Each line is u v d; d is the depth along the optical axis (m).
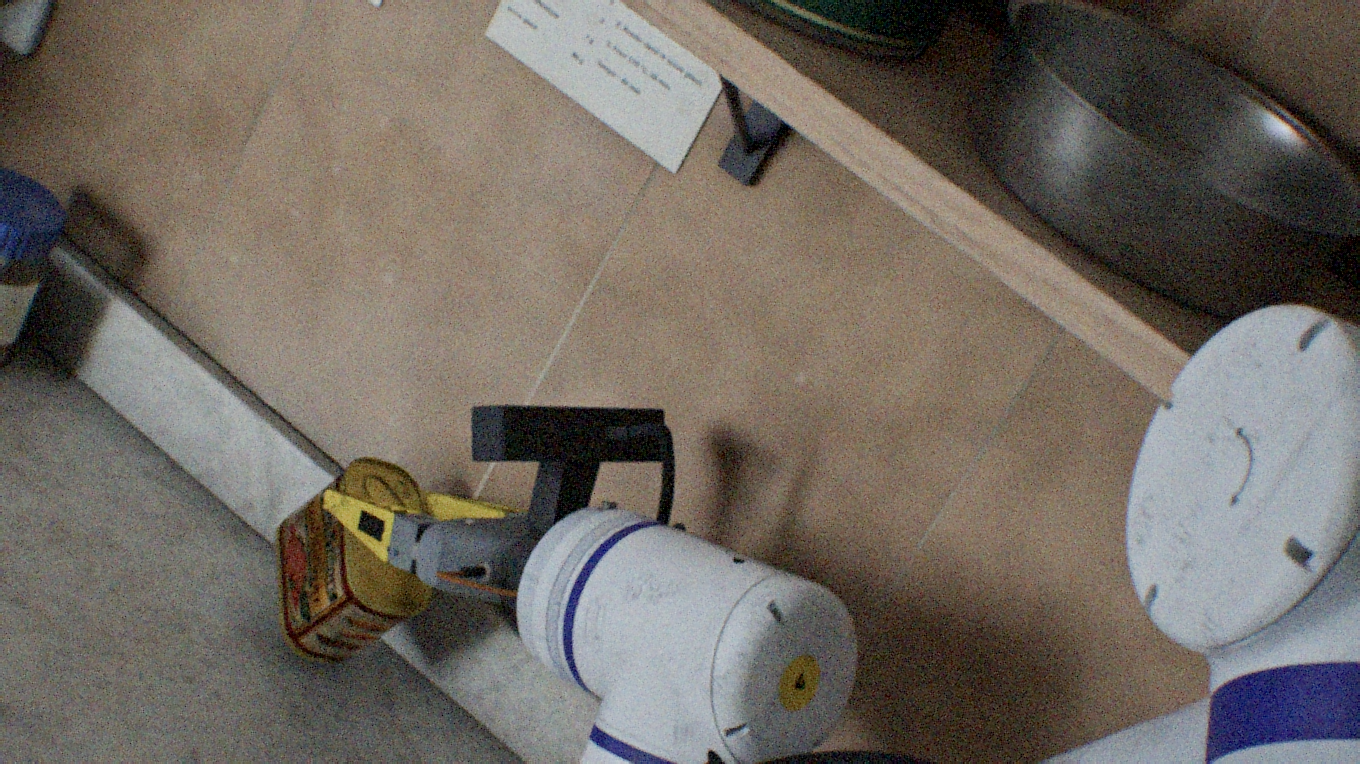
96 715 1.480
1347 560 0.814
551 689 1.609
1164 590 0.875
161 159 1.699
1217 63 1.337
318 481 1.665
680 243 1.518
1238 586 0.838
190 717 1.517
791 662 1.318
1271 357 0.859
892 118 1.200
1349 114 1.308
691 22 1.214
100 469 1.678
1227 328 0.888
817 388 1.494
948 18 1.372
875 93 1.218
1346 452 0.812
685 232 1.515
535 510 1.458
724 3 1.223
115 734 1.474
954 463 1.461
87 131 1.725
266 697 1.566
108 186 1.726
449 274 1.604
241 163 1.666
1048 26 1.276
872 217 1.454
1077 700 1.454
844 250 1.467
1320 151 1.275
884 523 1.491
